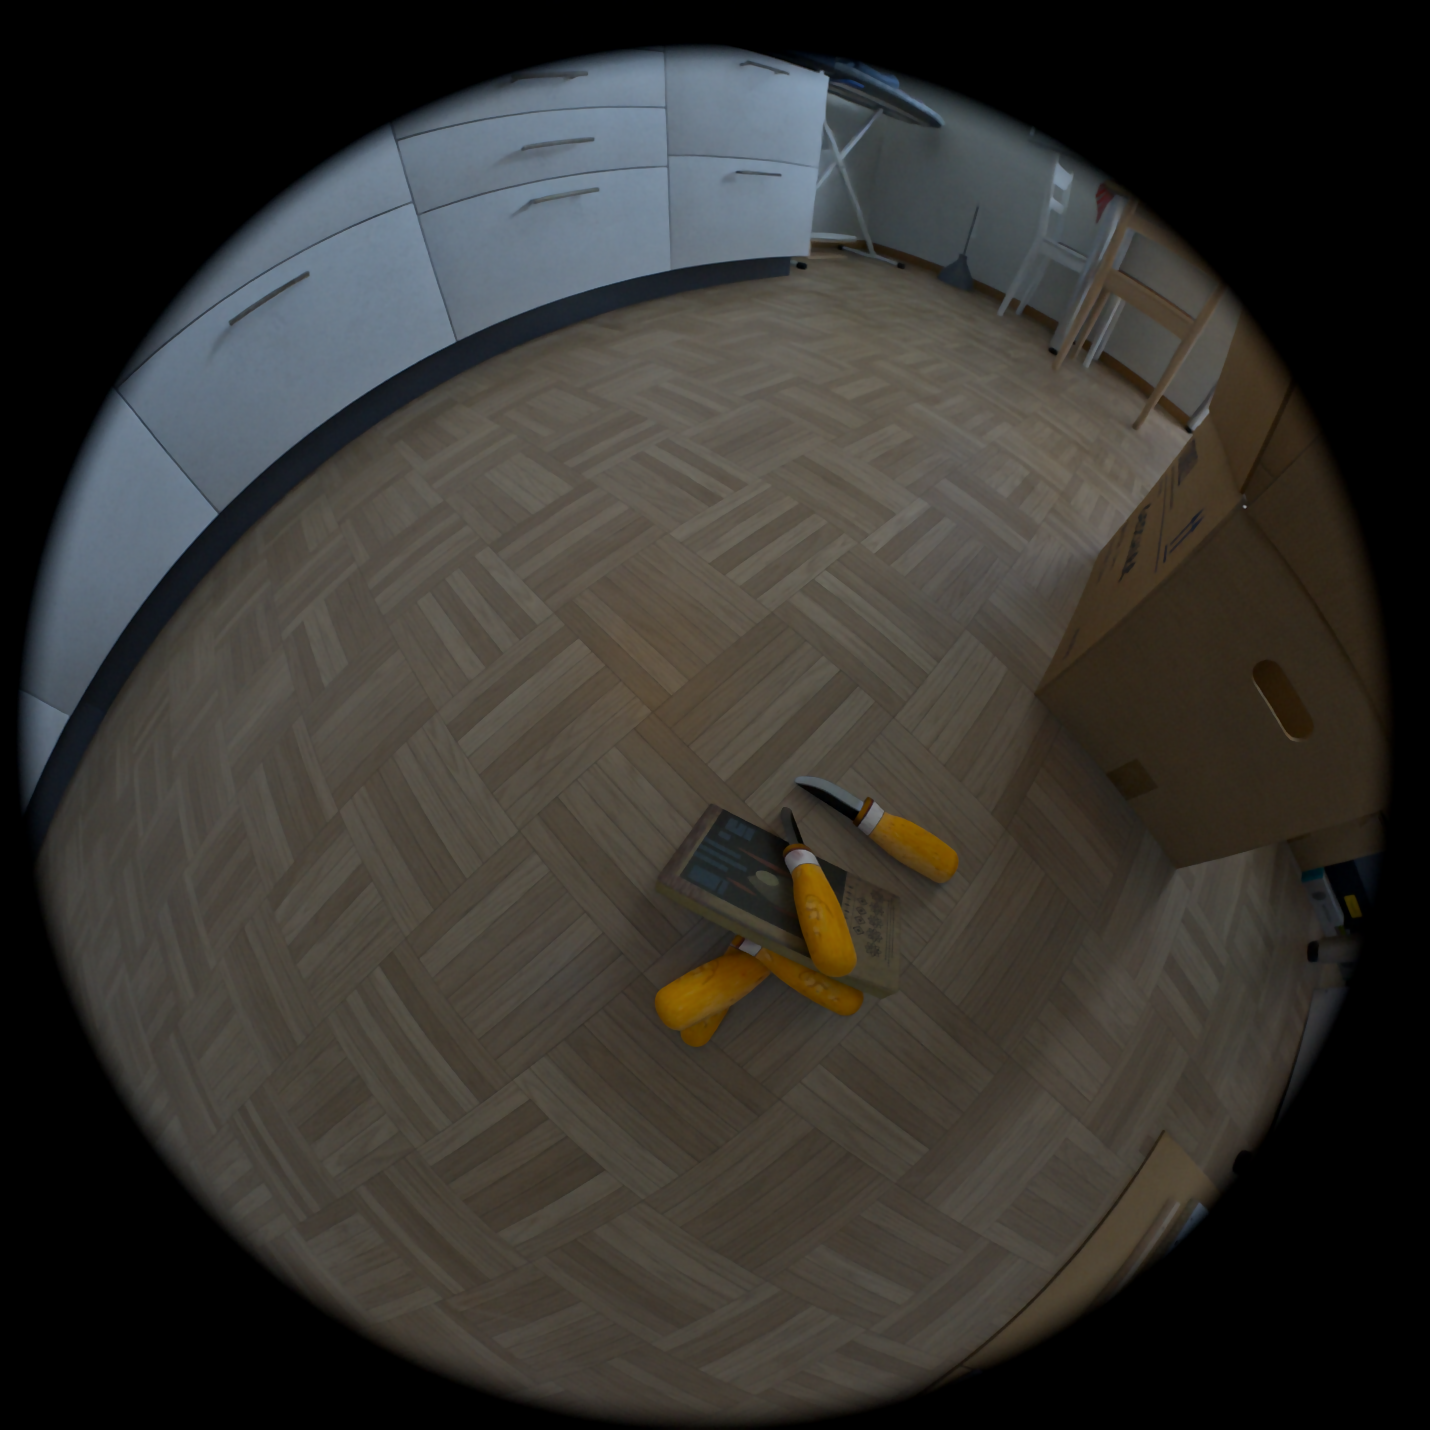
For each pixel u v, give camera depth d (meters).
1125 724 0.343
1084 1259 0.167
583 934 0.351
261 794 0.382
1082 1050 0.291
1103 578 0.423
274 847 0.361
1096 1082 0.273
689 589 0.472
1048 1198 0.224
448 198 0.337
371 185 0.230
